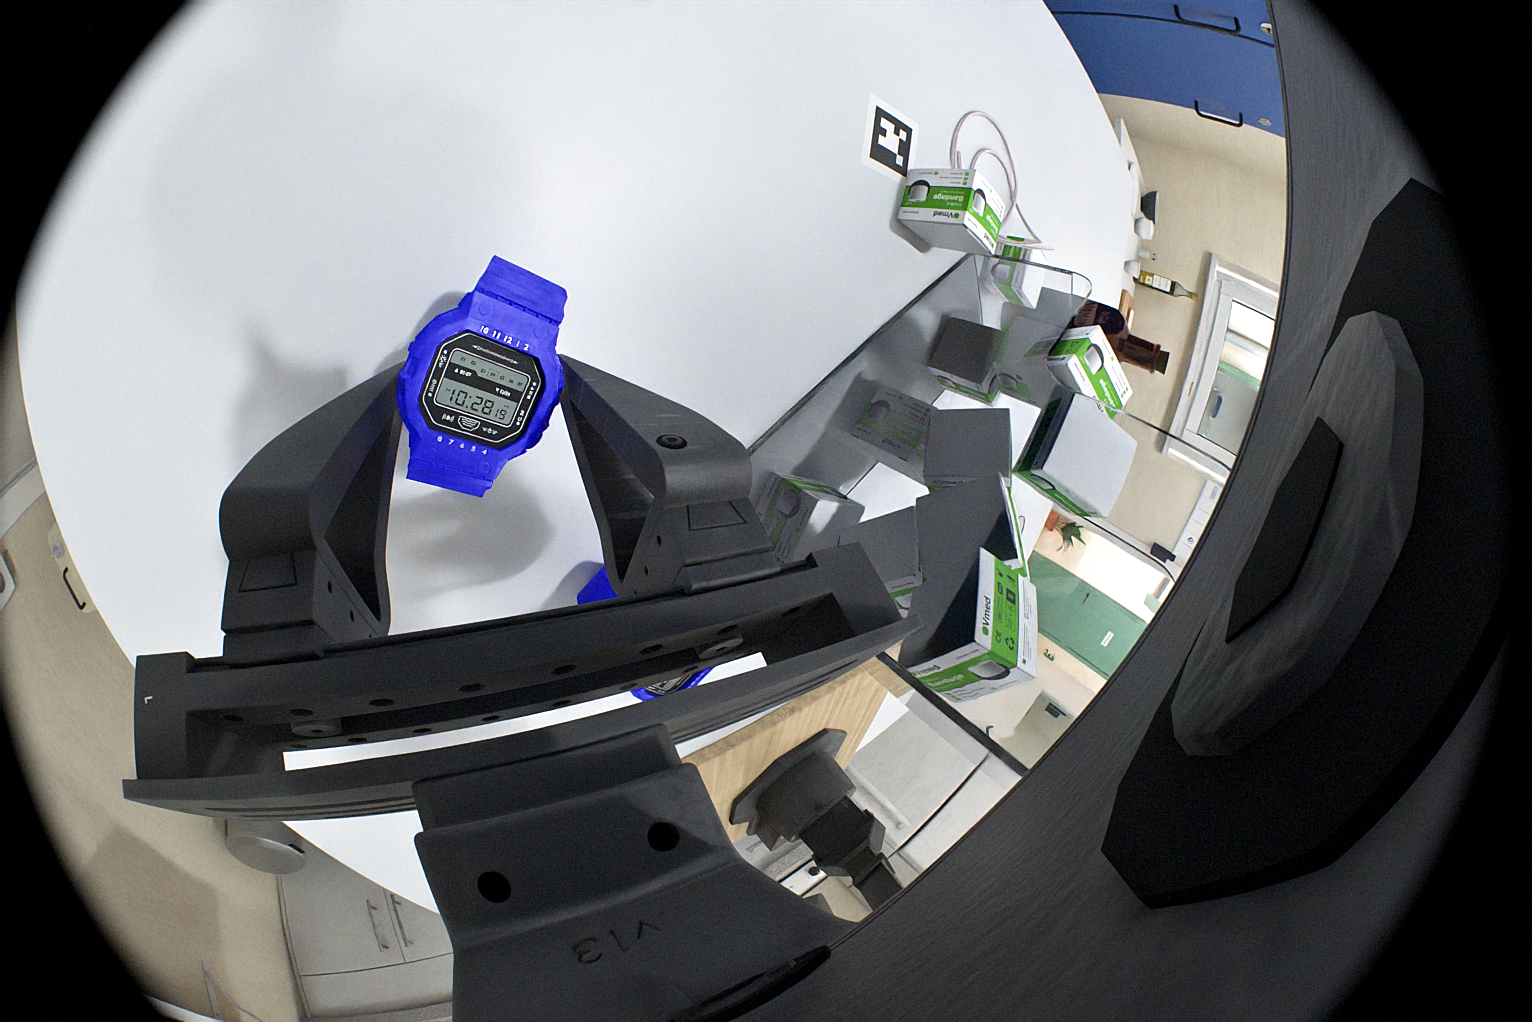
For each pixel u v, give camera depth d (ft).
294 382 0.324
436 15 0.172
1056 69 0.752
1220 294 2.994
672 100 0.421
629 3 0.288
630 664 0.283
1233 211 2.210
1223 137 1.543
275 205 0.200
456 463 0.329
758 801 1.737
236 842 1.123
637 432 0.275
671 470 0.257
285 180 0.191
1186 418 4.040
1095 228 1.445
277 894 1.405
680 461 0.262
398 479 0.475
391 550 0.506
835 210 0.673
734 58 0.416
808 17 0.407
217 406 0.251
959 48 0.564
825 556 0.303
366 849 0.650
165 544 0.227
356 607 0.203
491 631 0.191
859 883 1.236
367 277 0.333
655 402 0.326
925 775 4.074
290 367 0.312
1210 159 2.086
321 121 0.178
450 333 0.271
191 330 0.183
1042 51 0.675
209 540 0.289
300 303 0.288
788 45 0.433
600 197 0.459
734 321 0.684
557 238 0.459
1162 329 3.822
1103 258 1.666
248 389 0.279
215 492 0.282
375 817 0.643
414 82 0.224
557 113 0.357
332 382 0.361
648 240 0.531
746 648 0.330
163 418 0.187
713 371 0.710
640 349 0.615
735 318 0.682
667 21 0.332
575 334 0.544
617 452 0.308
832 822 1.631
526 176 0.388
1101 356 0.617
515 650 0.183
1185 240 3.025
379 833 0.665
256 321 0.253
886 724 2.834
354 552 0.239
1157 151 2.687
